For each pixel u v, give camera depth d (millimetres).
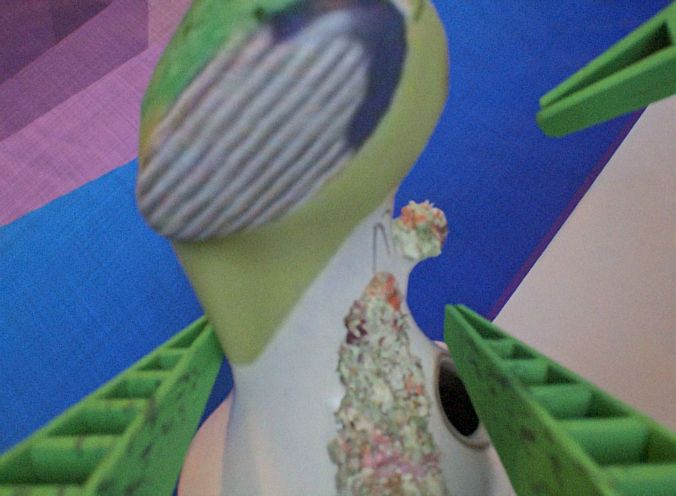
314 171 64
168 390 68
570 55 265
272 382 91
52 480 55
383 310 86
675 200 223
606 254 216
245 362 95
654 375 193
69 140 278
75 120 284
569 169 235
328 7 57
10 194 266
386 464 80
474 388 85
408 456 82
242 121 58
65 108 289
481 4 288
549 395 64
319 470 83
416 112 67
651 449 55
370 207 75
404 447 82
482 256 221
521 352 81
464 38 278
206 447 106
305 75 57
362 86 60
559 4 282
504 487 91
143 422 59
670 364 194
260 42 57
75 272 240
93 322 228
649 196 225
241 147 59
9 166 275
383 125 64
